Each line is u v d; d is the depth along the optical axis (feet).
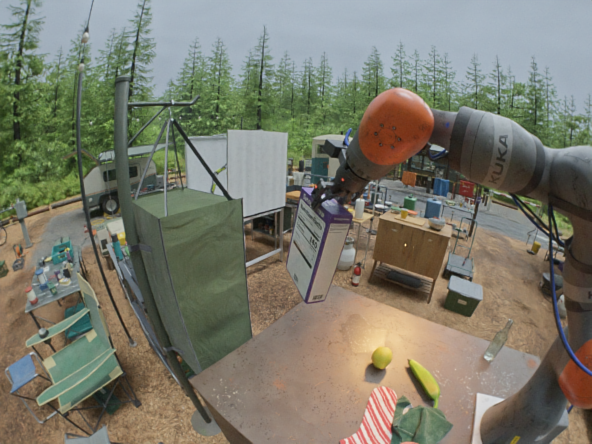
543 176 0.802
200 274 2.308
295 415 1.783
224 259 2.531
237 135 7.377
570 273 0.723
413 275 9.700
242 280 2.861
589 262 0.558
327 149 1.739
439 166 34.456
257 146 8.222
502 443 0.940
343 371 2.312
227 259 2.569
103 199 17.498
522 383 1.598
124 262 4.617
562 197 0.682
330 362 2.443
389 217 8.648
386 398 1.890
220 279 2.554
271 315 7.800
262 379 2.178
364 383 2.137
